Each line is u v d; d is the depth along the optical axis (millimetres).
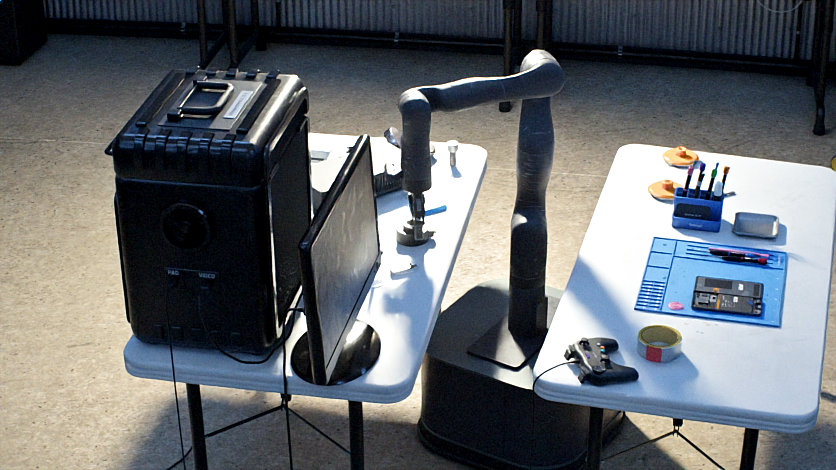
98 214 5332
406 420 4276
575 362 3340
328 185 3959
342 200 3244
